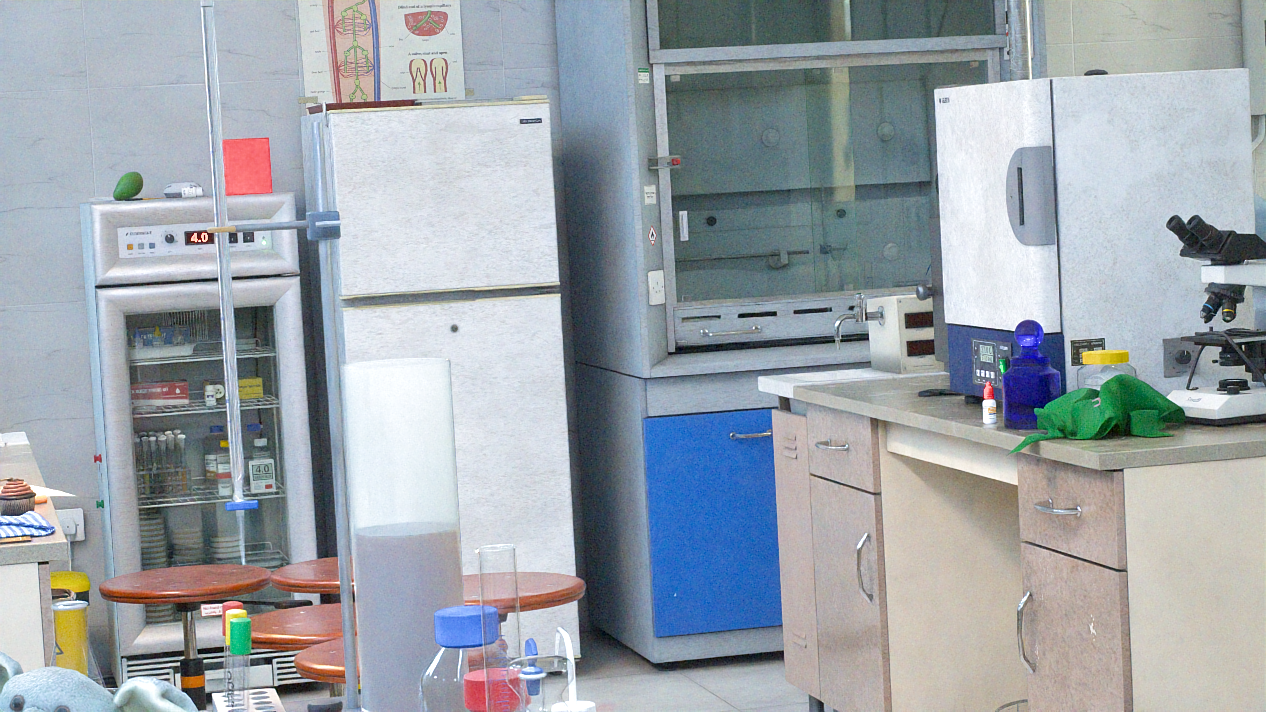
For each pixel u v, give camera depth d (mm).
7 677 2077
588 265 7896
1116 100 5308
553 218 7389
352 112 7242
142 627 7327
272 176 7925
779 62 7526
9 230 7751
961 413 5555
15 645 4302
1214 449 4781
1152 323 5352
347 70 7958
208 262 7303
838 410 6185
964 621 6055
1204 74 5351
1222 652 4810
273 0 7898
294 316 7362
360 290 7271
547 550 7435
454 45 8031
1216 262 5116
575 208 8005
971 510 6045
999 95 5392
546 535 7432
